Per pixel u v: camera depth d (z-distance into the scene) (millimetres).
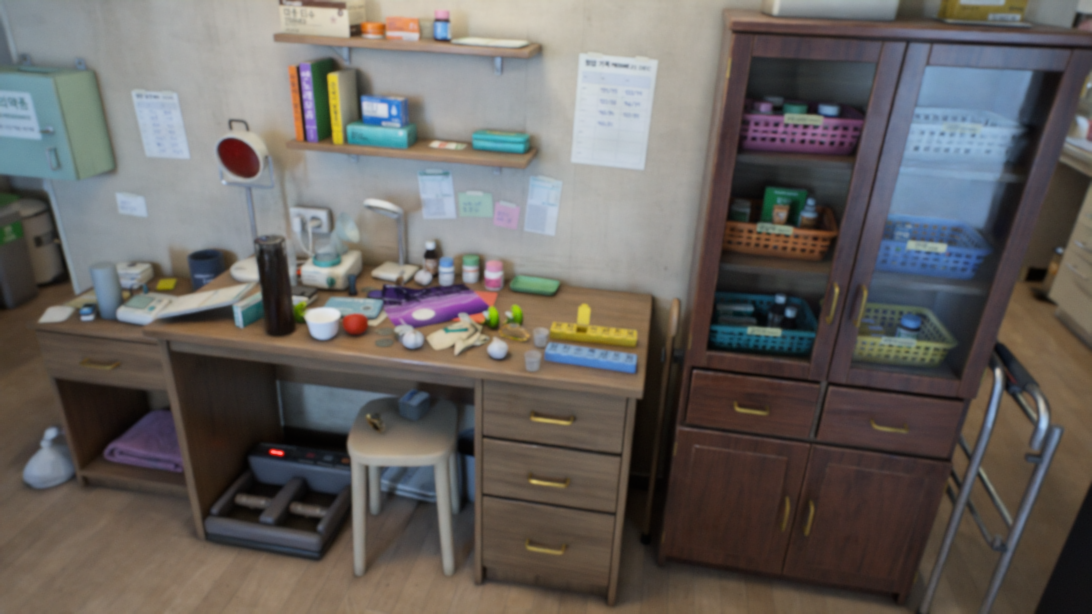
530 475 1914
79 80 2186
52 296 3716
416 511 2395
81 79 2192
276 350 1865
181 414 2054
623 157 2071
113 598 2042
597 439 1847
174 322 1941
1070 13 1755
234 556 2193
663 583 2161
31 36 2229
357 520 2061
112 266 2155
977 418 3035
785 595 2140
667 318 2256
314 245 2362
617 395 1750
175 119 2259
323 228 2286
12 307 3571
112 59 2215
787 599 2127
